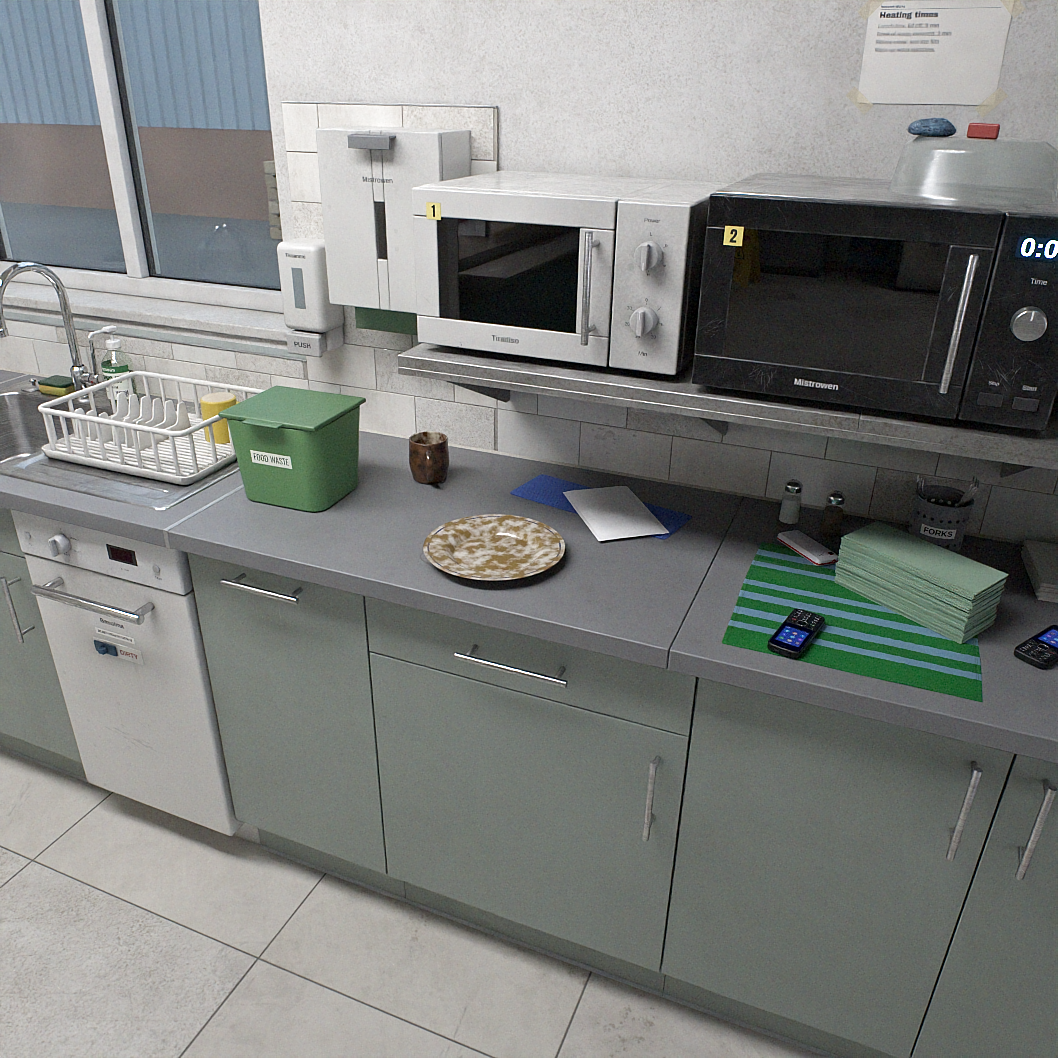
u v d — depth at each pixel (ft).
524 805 5.375
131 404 6.828
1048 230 3.588
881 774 4.327
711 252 4.140
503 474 6.255
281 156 6.321
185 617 5.806
